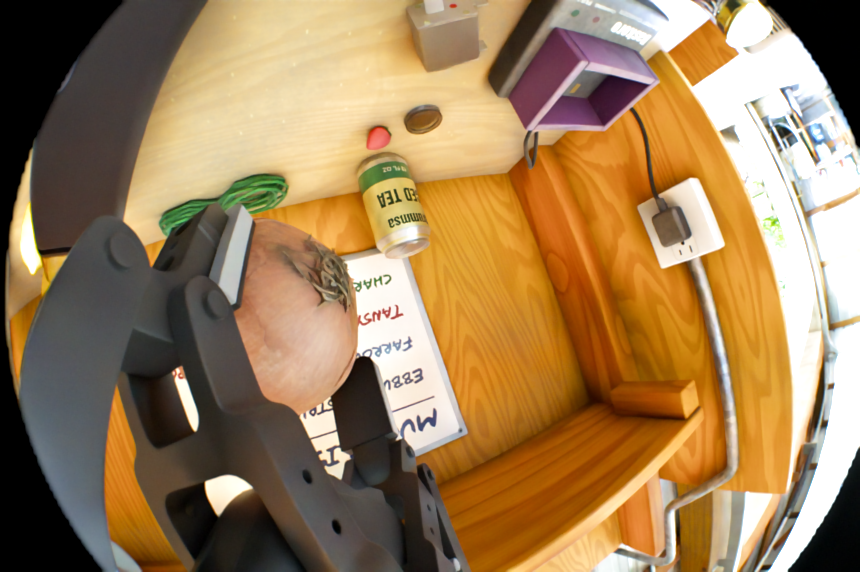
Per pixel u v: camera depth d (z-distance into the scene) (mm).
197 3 55
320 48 190
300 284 90
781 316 234
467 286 474
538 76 228
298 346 87
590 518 230
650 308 404
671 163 317
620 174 389
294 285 88
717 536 624
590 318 467
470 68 266
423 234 365
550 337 507
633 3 164
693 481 365
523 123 267
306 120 265
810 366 1523
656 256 376
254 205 341
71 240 114
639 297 417
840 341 2196
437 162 437
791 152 2074
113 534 204
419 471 118
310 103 245
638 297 419
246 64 174
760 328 261
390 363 407
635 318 432
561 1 165
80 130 63
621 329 448
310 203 419
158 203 267
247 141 256
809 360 1601
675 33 233
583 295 469
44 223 82
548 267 523
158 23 51
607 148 393
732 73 1508
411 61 237
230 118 218
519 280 508
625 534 467
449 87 287
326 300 94
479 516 291
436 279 460
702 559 632
